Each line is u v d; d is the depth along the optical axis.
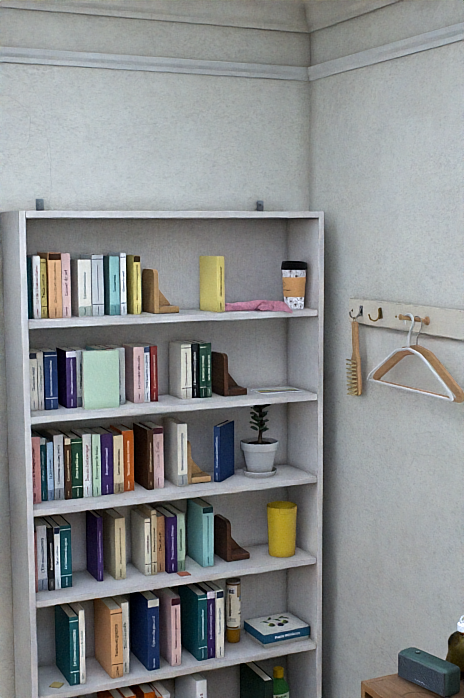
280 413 3.626
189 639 3.450
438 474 3.003
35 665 3.113
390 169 3.148
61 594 3.156
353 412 3.420
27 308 2.992
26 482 3.044
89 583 3.252
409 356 3.107
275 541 3.494
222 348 3.507
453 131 2.856
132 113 3.320
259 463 3.442
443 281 2.933
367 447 3.352
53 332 3.257
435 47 2.908
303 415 3.528
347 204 3.387
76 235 3.256
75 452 3.176
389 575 3.271
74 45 3.219
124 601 3.284
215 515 3.520
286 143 3.559
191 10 3.334
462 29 2.768
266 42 3.490
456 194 2.859
